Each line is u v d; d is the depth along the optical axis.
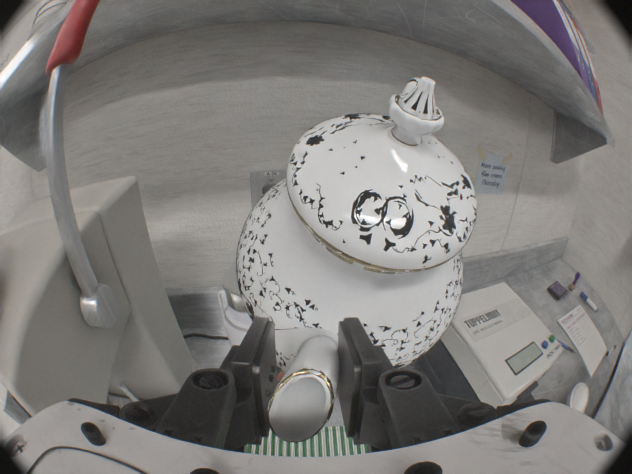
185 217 0.437
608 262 0.500
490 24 0.167
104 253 0.177
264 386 0.069
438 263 0.104
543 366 0.252
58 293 0.103
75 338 0.112
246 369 0.062
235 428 0.053
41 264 0.096
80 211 0.170
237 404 0.054
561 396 0.280
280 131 0.406
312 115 0.403
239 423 0.054
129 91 0.307
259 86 0.363
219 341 0.504
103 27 0.133
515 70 0.310
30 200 0.303
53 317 0.091
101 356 0.140
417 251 0.098
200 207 0.435
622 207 0.374
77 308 0.124
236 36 0.313
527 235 0.679
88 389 0.105
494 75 0.410
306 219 0.109
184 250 0.465
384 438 0.053
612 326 0.352
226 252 0.486
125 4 0.108
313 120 0.408
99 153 0.338
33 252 0.105
